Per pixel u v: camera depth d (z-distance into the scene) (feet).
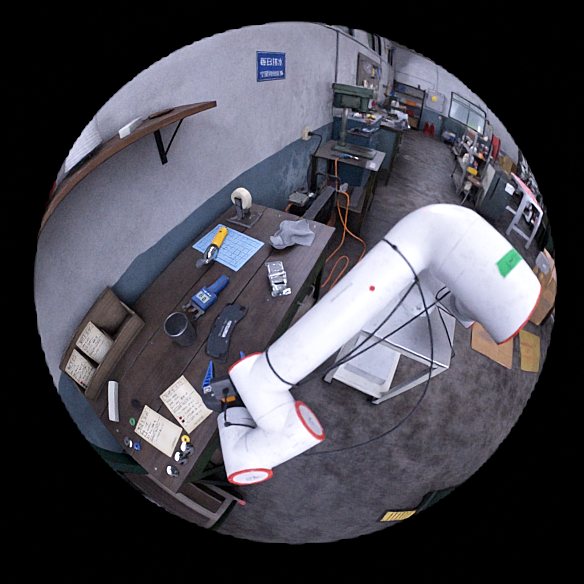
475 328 5.057
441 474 2.871
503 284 0.633
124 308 2.226
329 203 5.015
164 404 1.781
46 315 1.169
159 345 2.156
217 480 2.594
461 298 0.841
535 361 4.009
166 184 2.341
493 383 4.056
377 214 8.009
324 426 3.881
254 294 2.592
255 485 3.095
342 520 2.511
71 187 0.819
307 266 2.862
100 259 1.849
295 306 2.922
